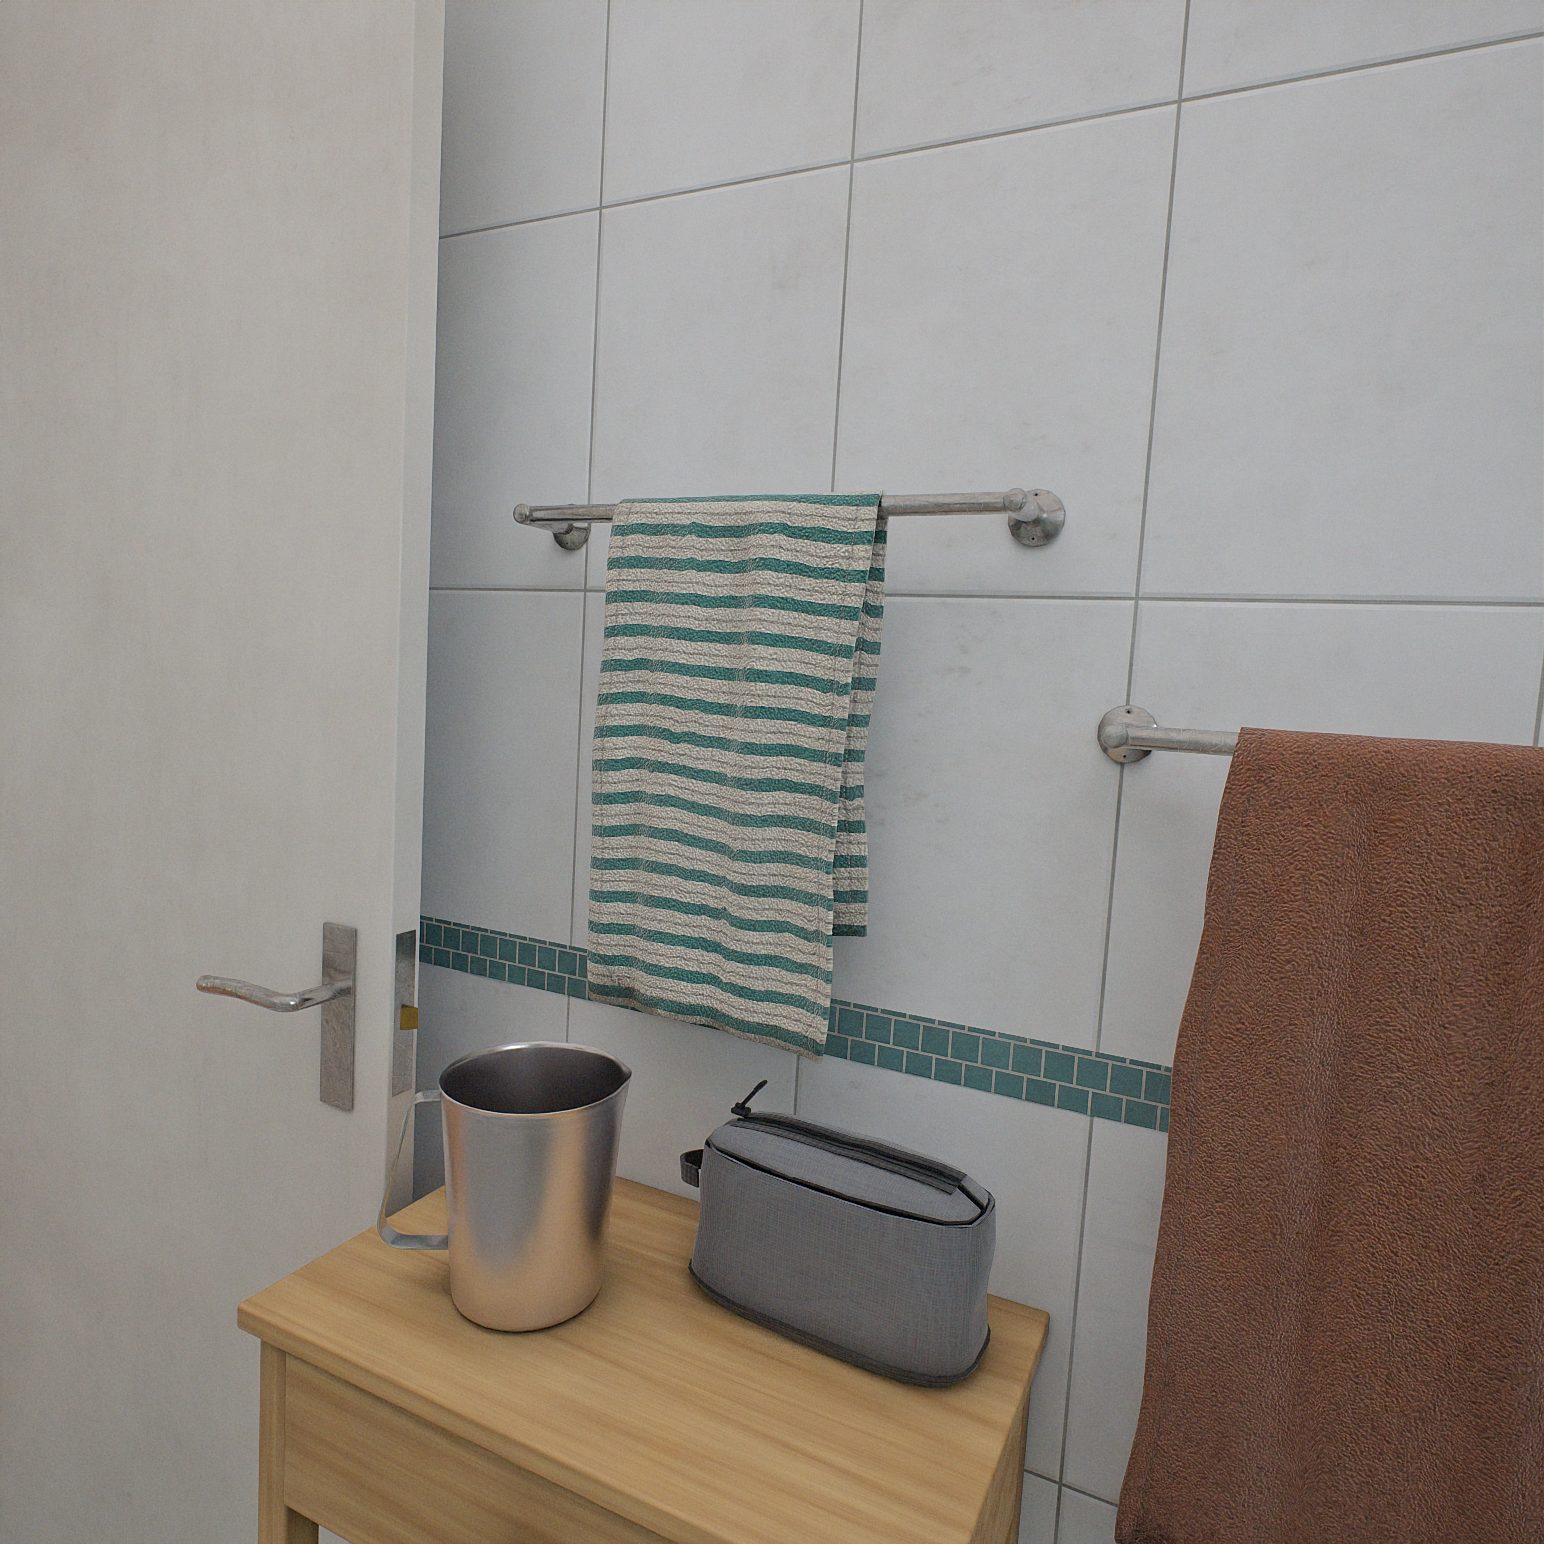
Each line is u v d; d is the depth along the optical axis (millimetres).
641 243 908
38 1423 1180
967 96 775
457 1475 667
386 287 853
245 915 973
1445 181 646
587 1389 678
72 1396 1146
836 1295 720
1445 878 596
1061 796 772
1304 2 675
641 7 896
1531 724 641
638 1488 598
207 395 959
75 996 1103
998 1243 811
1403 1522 624
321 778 918
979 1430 661
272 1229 980
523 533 983
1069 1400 793
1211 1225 664
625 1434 640
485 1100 813
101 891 1073
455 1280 742
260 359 925
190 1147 1029
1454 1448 613
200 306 957
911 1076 837
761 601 773
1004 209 768
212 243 945
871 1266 708
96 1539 1140
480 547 1008
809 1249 730
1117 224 733
